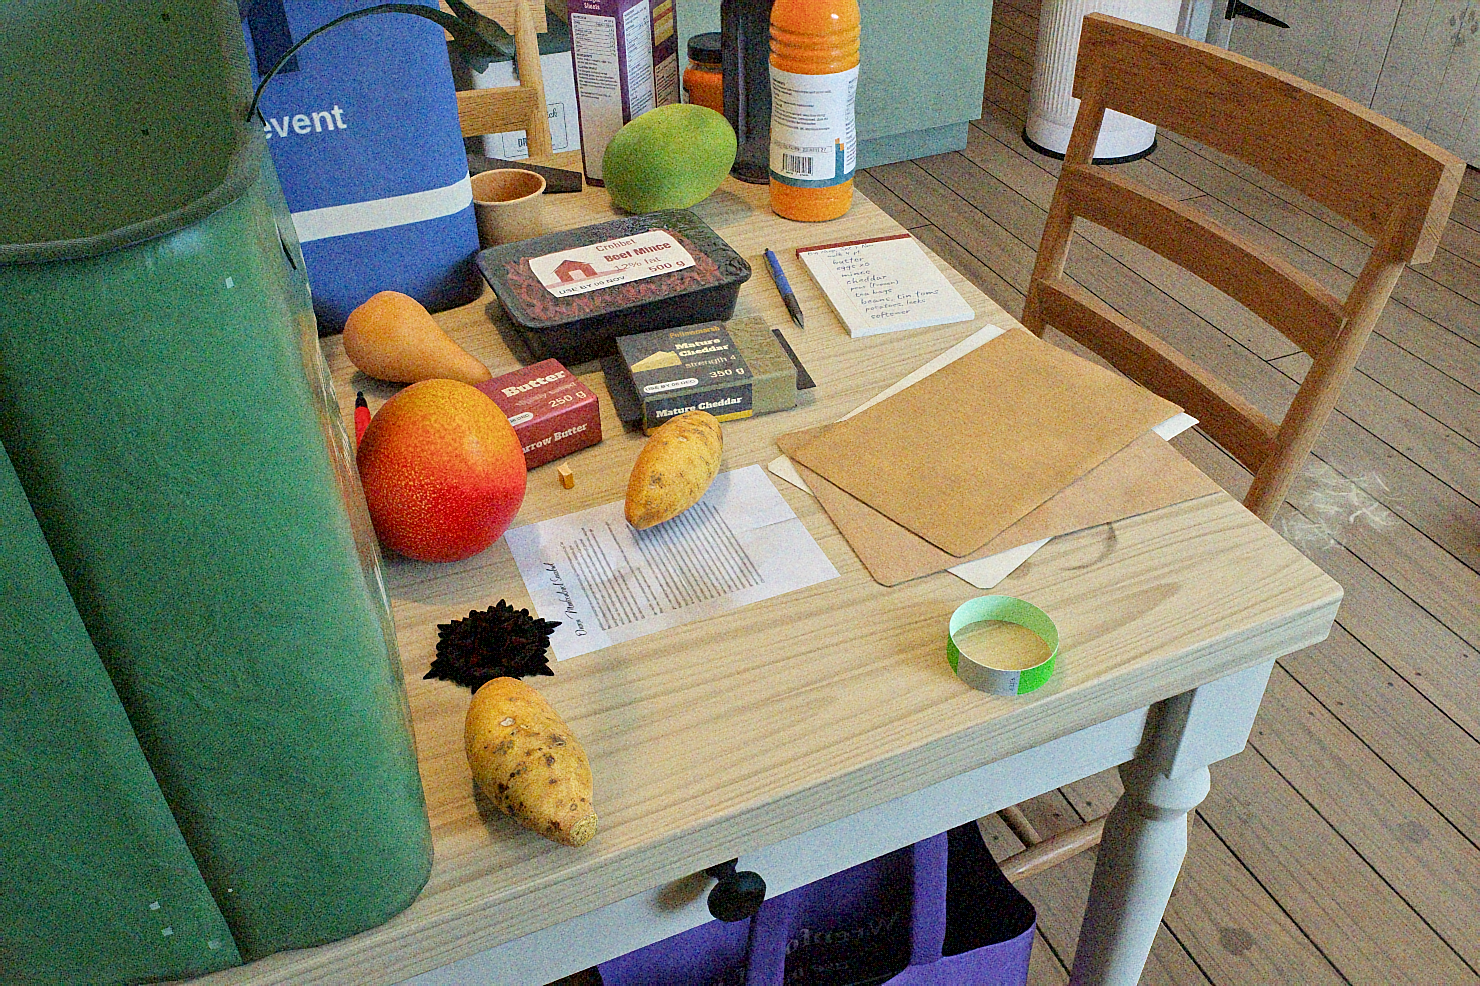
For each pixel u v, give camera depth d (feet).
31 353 1.181
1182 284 8.482
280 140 2.910
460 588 2.437
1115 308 8.233
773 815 2.048
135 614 1.373
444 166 3.101
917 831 2.507
